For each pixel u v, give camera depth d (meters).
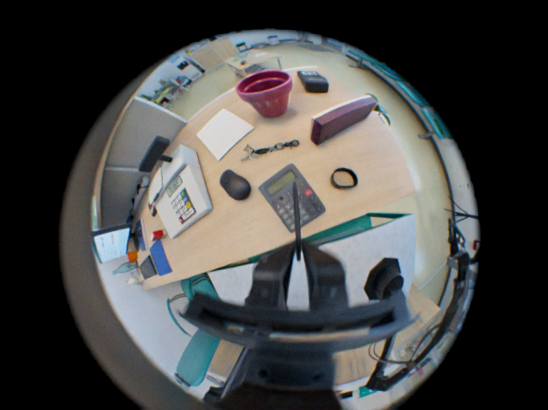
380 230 0.318
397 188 0.191
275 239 0.312
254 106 0.179
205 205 0.304
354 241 0.355
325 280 0.065
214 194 0.326
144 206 0.461
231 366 0.758
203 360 0.415
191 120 0.282
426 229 0.589
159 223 0.431
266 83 0.136
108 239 0.264
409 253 0.285
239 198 0.283
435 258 0.545
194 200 0.302
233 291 0.521
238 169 0.293
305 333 0.064
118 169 0.182
